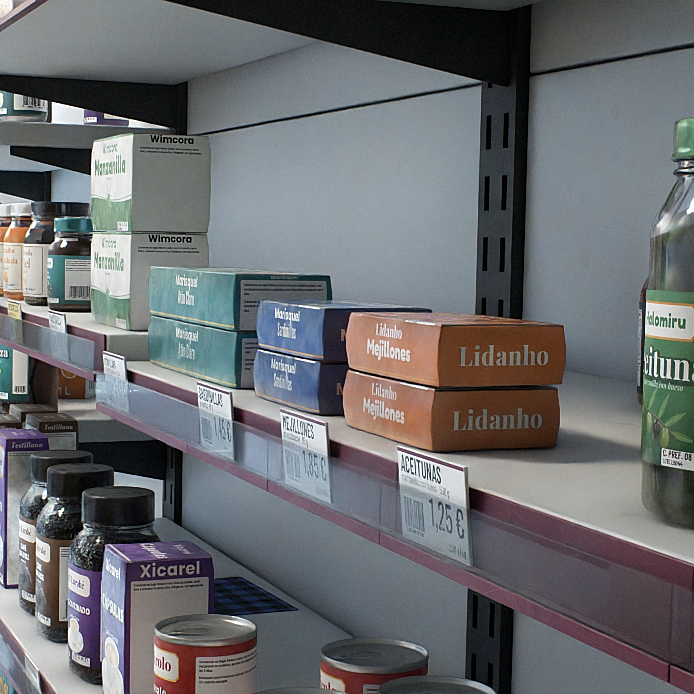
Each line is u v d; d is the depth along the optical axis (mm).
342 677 1041
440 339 685
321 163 1643
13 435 1724
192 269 1037
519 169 1233
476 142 1312
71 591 1372
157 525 2100
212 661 1094
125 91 2082
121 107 2082
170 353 1078
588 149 1145
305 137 1686
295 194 1716
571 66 1174
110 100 2076
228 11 1146
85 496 1361
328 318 818
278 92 1765
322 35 1175
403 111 1449
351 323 774
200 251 1201
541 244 1211
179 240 1194
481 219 1283
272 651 1475
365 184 1534
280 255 1763
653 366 527
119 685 1220
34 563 1577
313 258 1667
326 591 1639
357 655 1072
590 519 533
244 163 1878
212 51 1714
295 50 1713
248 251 1867
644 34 1076
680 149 524
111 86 2075
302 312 843
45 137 2064
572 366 1169
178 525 2104
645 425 535
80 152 2096
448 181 1362
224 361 970
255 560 1852
